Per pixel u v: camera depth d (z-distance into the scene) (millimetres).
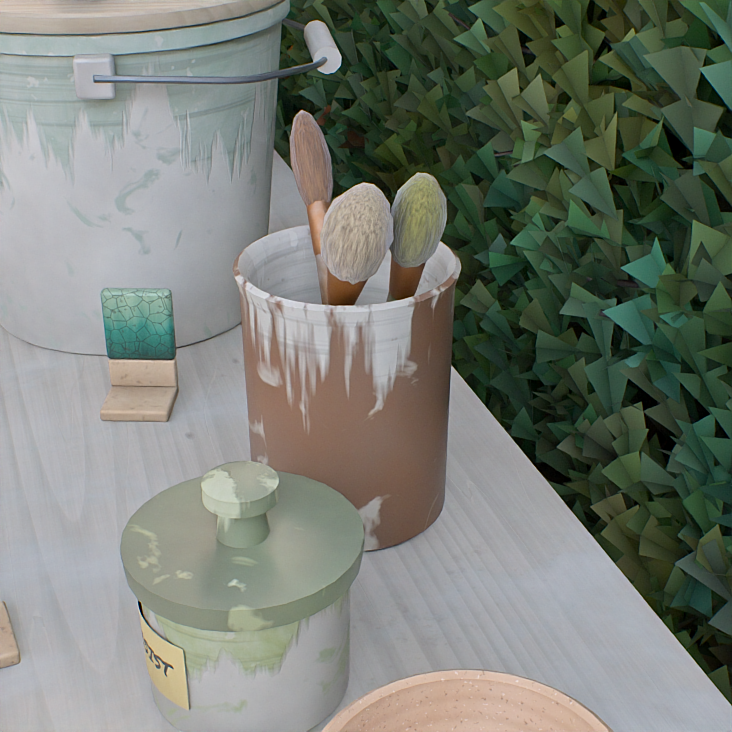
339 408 652
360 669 614
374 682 605
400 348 643
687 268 986
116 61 795
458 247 1433
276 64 903
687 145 918
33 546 705
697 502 937
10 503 743
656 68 881
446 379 687
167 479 766
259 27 843
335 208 583
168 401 835
